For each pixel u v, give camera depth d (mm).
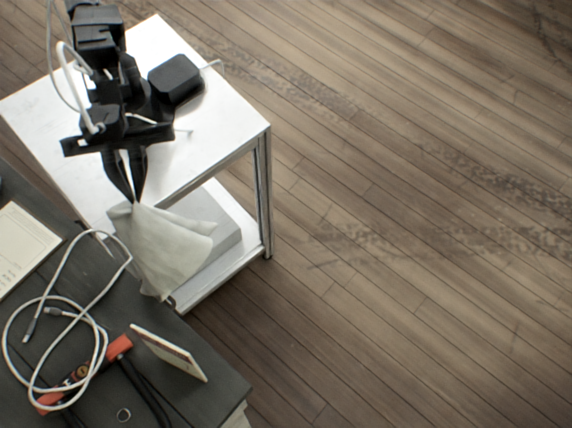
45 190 2156
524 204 2119
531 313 1920
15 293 1017
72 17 764
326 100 2361
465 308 1928
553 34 2522
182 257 840
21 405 926
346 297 1946
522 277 1981
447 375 1822
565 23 2551
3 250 1053
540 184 2160
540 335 1884
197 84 1310
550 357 1850
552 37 2514
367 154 2231
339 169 2198
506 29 2540
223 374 946
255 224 1929
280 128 2294
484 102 2348
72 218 2099
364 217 2096
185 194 1244
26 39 2521
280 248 2036
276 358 1848
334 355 1852
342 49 2495
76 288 1020
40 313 999
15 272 1032
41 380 945
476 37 2520
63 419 915
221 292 1957
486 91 2376
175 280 875
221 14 2598
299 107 2345
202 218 1816
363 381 1813
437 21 2568
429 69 2436
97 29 716
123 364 933
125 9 2611
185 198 1852
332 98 2366
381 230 2070
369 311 1922
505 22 2560
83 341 975
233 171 2195
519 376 1821
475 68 2436
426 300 1941
